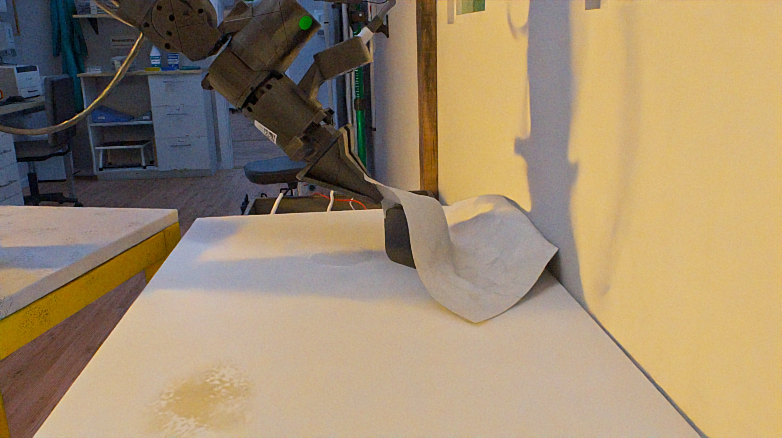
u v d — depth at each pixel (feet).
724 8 1.114
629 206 1.519
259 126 2.108
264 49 2.032
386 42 8.290
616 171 1.581
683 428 1.257
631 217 1.511
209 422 1.324
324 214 2.843
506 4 2.503
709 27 1.161
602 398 1.367
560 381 1.438
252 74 2.050
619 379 1.439
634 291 1.515
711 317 1.200
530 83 2.244
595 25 1.664
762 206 1.039
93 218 2.620
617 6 1.624
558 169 2.000
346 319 1.785
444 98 4.047
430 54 4.238
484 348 1.598
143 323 1.799
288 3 2.002
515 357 1.550
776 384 1.026
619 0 1.611
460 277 2.048
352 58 2.013
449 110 3.888
